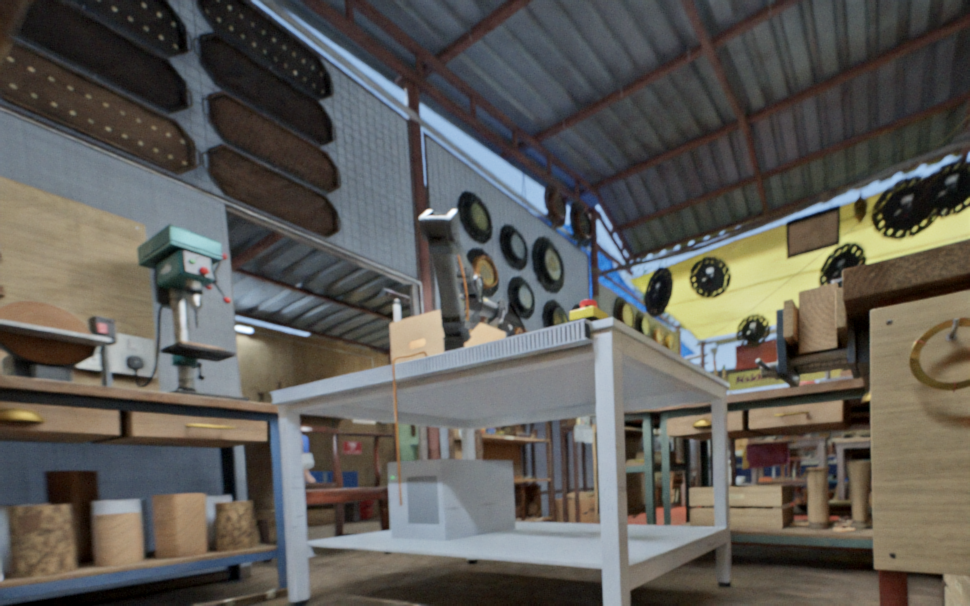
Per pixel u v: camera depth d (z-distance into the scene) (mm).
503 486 1888
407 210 3130
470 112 3626
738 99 4076
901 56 3800
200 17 2230
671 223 5448
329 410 1820
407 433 6752
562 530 1821
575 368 1360
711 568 2113
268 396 5276
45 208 1811
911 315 712
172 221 2122
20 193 1764
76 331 1600
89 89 1908
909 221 3728
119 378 1954
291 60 2532
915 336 710
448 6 3053
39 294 1790
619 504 1020
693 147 4551
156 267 1924
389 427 6512
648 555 1185
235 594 1968
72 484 1714
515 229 3956
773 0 3223
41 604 1799
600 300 5043
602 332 1012
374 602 1728
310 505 5152
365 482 6202
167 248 1816
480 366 1200
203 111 2197
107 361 1630
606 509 1026
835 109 4160
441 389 1607
